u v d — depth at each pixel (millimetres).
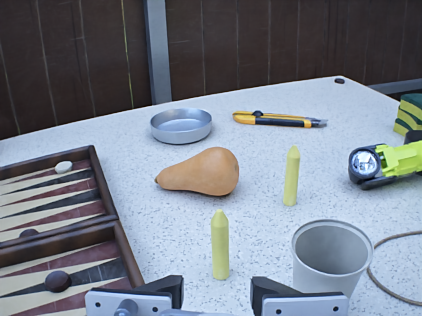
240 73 1175
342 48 1290
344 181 549
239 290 379
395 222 457
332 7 1190
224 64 1138
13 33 842
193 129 721
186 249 437
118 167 609
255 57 1169
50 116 992
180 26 1026
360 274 289
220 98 871
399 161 498
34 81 927
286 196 497
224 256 376
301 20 1169
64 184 553
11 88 906
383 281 372
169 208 508
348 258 335
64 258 412
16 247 395
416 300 342
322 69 1299
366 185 509
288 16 1143
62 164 595
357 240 321
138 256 428
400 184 534
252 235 454
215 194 509
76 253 420
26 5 823
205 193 518
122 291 179
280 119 721
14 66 883
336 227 334
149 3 921
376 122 737
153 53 993
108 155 647
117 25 952
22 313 337
